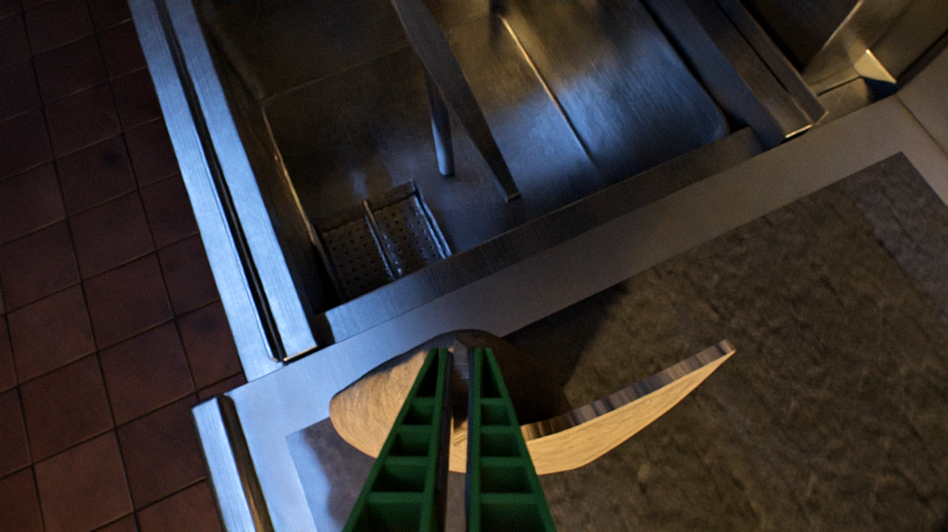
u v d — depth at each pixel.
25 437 1.245
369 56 0.990
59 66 1.593
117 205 1.437
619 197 0.501
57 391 1.279
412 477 0.102
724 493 0.388
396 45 0.995
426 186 0.907
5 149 1.503
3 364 1.302
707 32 0.523
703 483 0.390
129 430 1.246
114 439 1.240
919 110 0.479
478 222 0.884
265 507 0.393
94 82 1.570
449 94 0.611
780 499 0.385
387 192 0.855
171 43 0.525
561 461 0.239
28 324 1.335
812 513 0.382
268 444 0.408
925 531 0.376
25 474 1.218
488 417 0.116
